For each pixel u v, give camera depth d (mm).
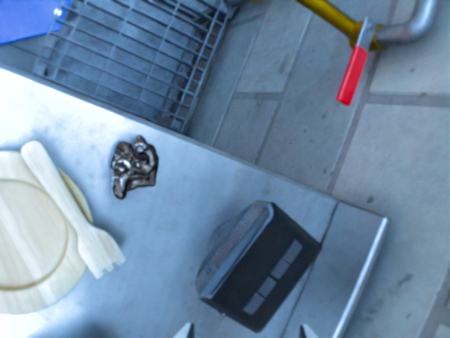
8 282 287
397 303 353
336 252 390
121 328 339
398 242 378
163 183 332
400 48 457
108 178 313
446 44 395
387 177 418
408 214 378
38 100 281
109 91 1104
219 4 956
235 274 297
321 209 406
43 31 1022
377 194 423
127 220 325
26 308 290
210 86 992
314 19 661
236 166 357
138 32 1107
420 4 389
